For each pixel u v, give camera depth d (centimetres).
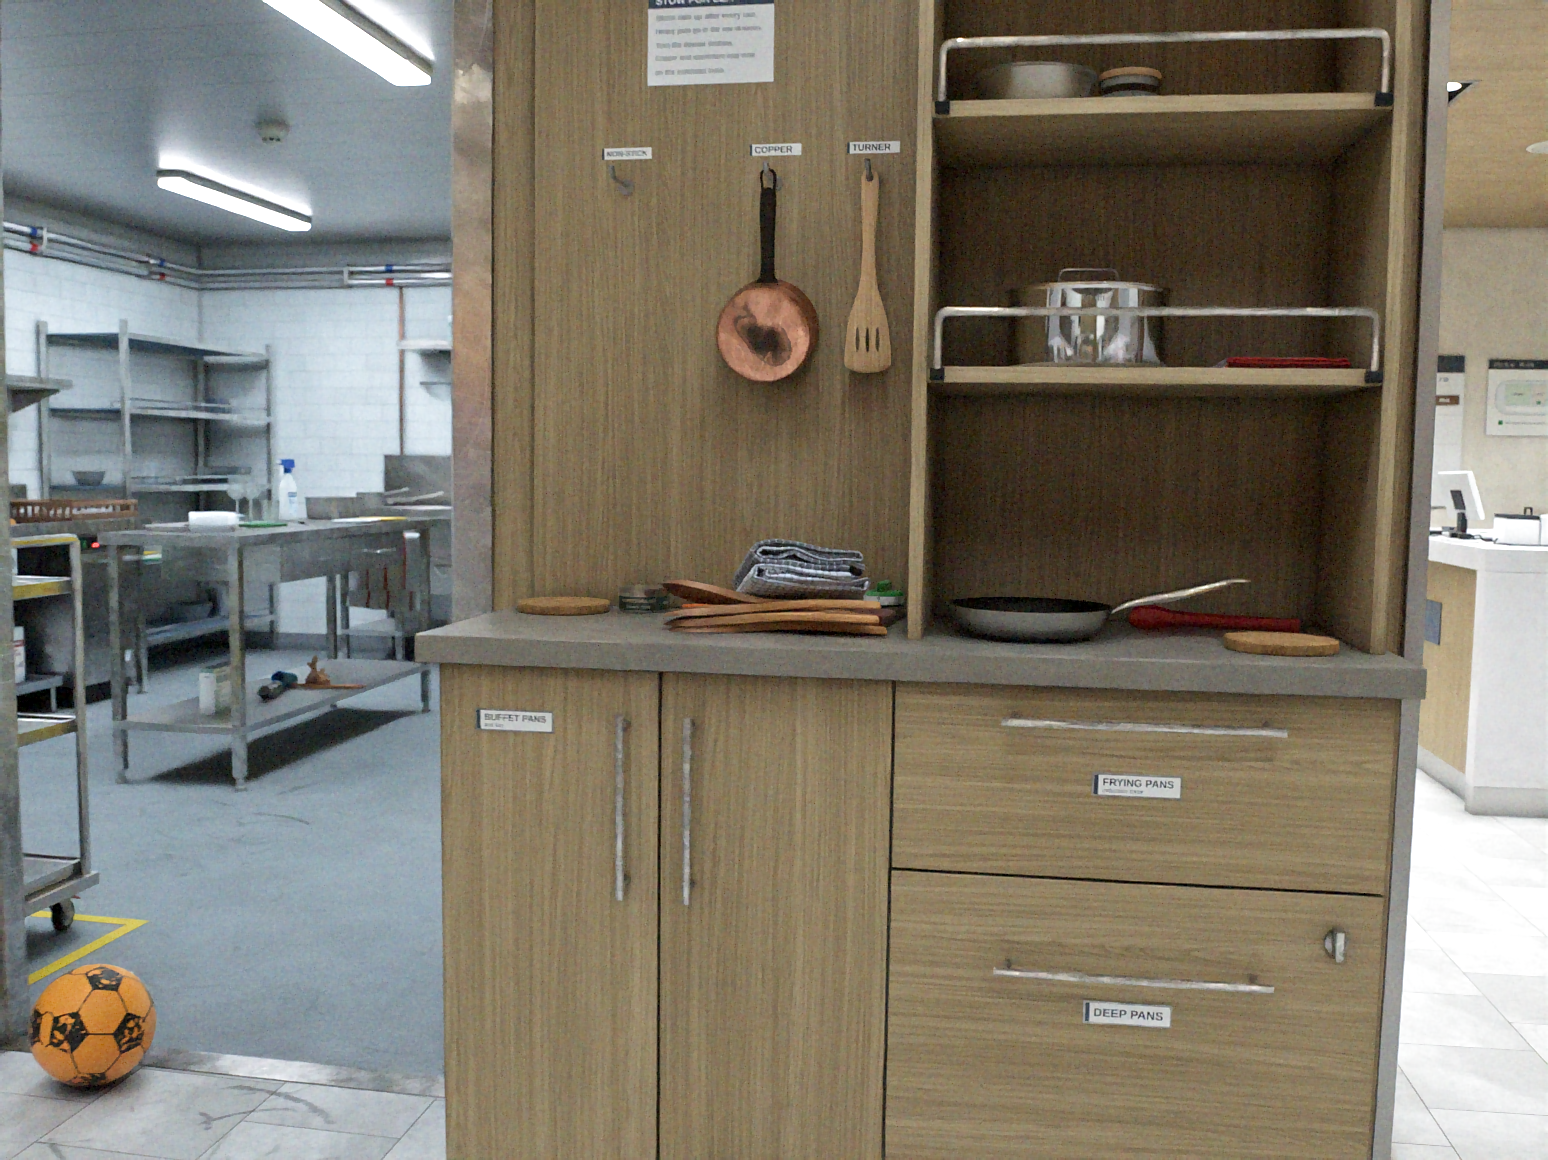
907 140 219.7
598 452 232.3
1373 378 178.1
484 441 236.7
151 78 466.1
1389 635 215.2
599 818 191.9
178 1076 255.9
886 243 221.6
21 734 310.3
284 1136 233.9
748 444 227.9
